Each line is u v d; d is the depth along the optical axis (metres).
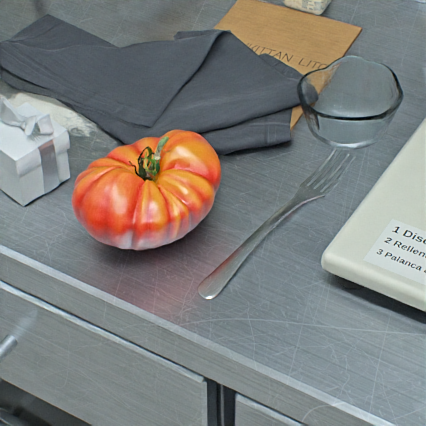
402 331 0.837
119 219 0.849
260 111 0.999
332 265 0.853
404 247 0.856
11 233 0.917
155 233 0.858
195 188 0.870
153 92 1.025
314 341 0.831
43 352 0.962
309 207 0.934
